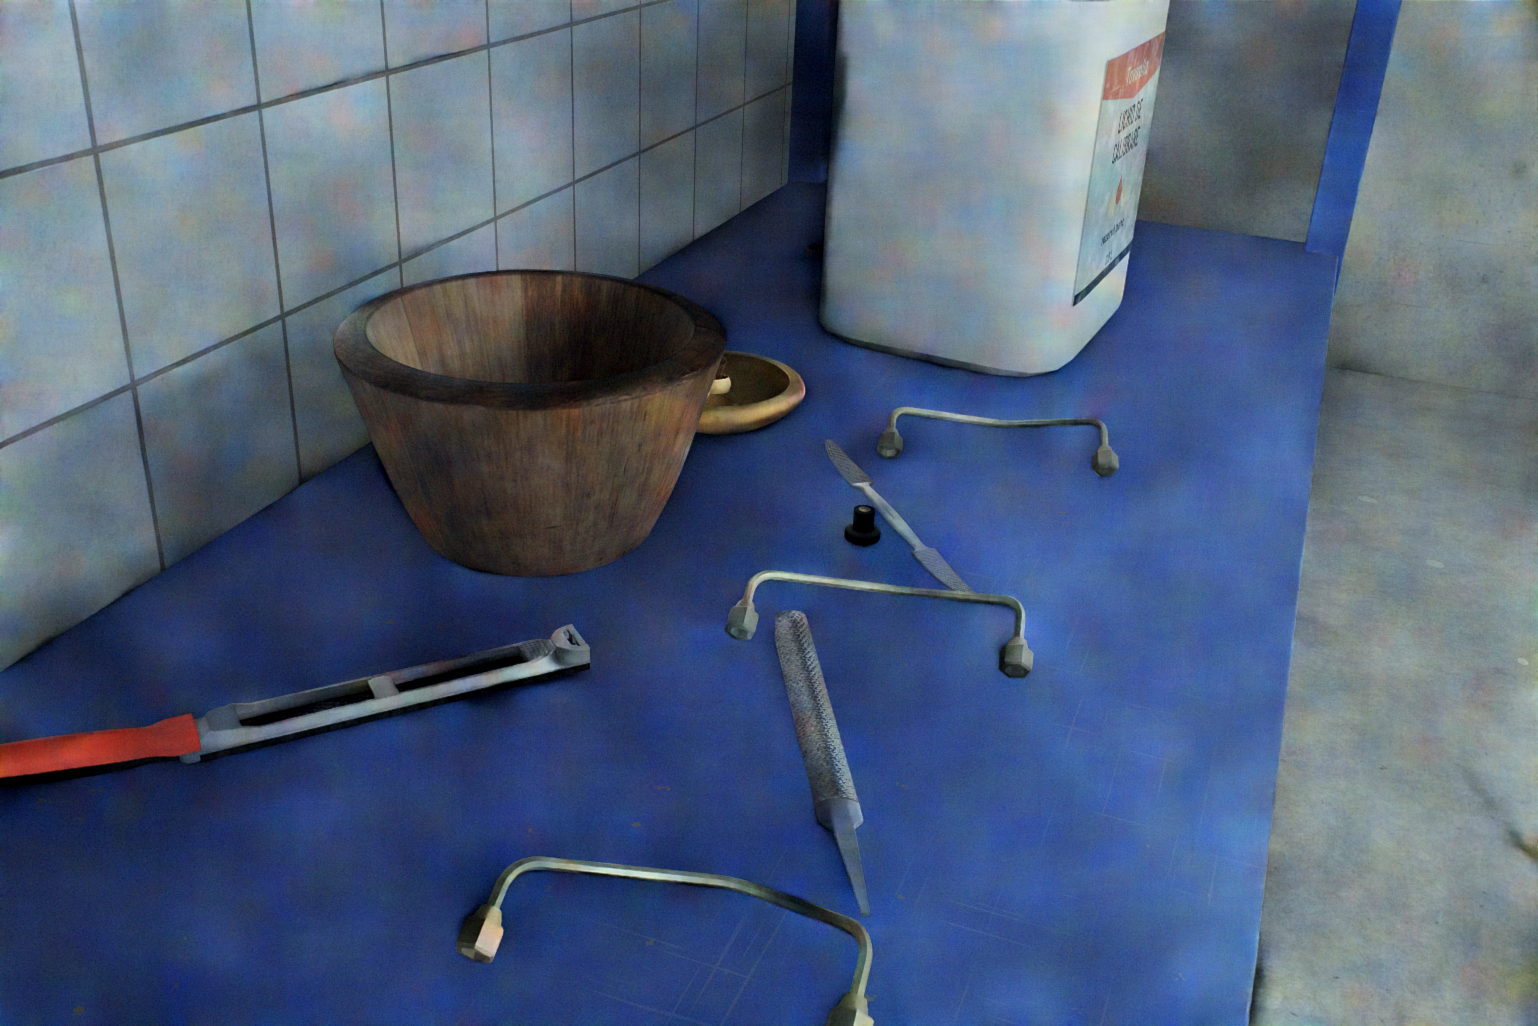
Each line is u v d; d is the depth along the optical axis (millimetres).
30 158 827
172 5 904
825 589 942
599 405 845
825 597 933
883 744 793
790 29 1922
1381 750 1156
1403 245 1846
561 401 838
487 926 627
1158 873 708
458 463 865
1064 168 1197
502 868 690
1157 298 1519
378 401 864
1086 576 973
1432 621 1343
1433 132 1782
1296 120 1832
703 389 915
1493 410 1825
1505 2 1700
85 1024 595
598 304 1032
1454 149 1781
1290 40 1797
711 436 1151
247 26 969
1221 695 851
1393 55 1764
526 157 1346
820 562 974
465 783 746
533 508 885
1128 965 652
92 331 896
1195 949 662
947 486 1089
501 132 1296
